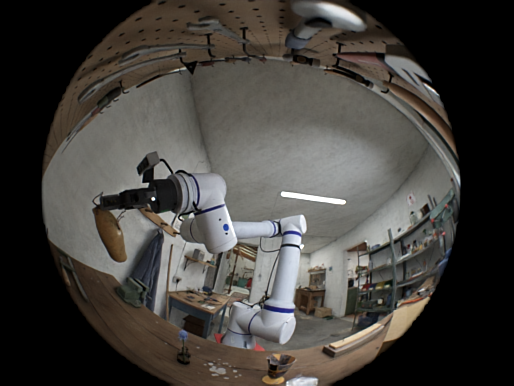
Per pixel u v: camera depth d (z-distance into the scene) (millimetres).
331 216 2272
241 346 298
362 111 766
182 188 253
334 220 2380
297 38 57
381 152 984
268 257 2914
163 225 907
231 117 1170
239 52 307
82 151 193
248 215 2793
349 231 2677
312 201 2001
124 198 129
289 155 1413
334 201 1845
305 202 2057
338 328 1037
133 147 546
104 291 136
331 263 3088
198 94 988
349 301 1835
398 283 563
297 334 1213
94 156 279
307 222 2615
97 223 90
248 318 407
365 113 765
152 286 606
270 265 2785
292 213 2408
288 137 1238
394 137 759
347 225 2485
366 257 4328
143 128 584
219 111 1129
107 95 108
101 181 349
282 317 356
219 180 373
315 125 1059
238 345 302
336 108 858
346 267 2431
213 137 1395
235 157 1587
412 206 849
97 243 289
